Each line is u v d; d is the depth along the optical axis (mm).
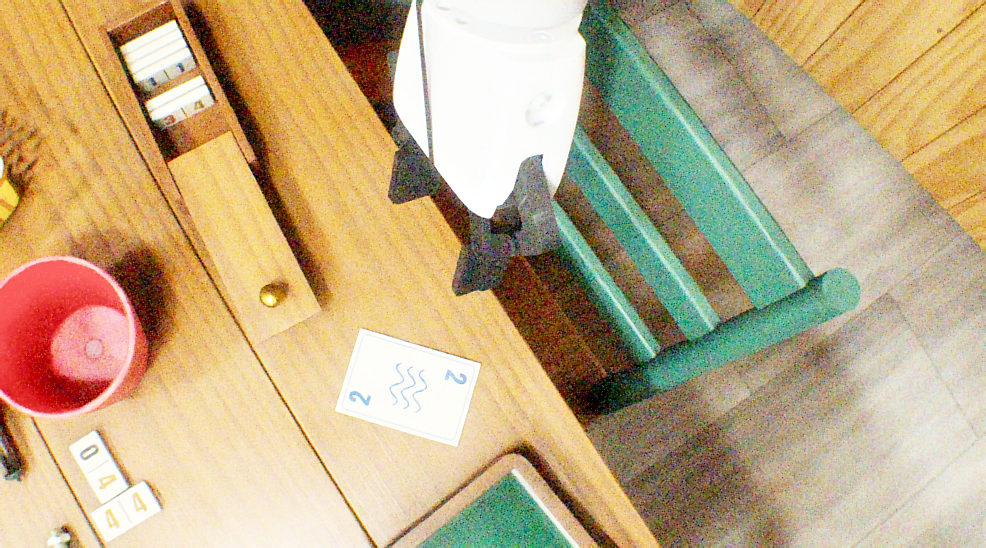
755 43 1572
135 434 642
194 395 652
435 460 656
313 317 671
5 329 580
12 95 689
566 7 393
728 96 1545
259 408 654
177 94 669
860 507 1411
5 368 571
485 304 683
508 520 643
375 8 1183
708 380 1437
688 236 1485
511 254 469
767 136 1535
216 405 652
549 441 665
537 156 447
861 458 1428
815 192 1520
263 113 701
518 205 454
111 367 643
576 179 744
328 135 701
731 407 1430
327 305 674
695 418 1422
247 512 637
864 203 1524
